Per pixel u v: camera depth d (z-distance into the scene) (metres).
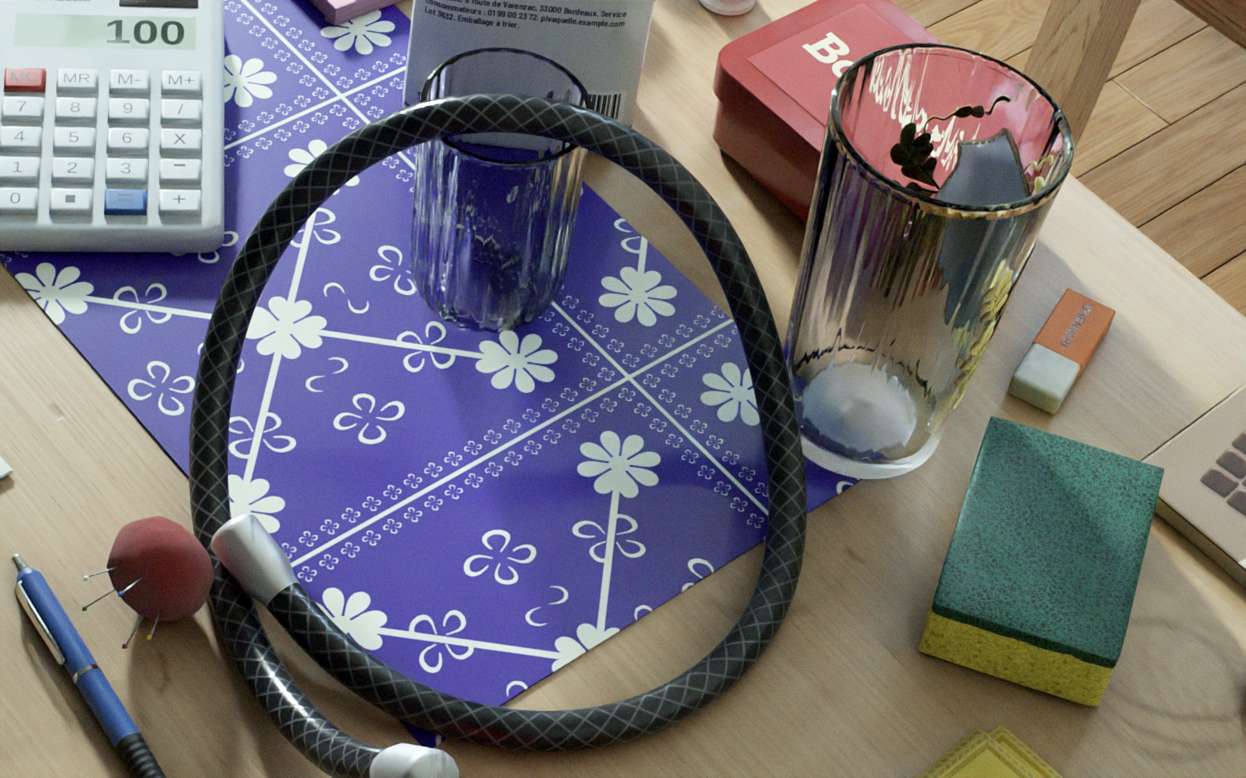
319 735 0.788
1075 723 0.873
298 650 0.851
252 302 0.886
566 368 0.953
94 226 0.954
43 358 0.924
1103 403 0.979
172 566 0.825
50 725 0.818
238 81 1.038
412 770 0.727
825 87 1.012
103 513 0.879
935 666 0.882
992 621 0.858
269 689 0.815
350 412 0.924
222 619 0.841
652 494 0.917
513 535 0.895
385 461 0.911
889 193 0.815
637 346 0.966
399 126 0.874
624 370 0.957
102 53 1.012
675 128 1.055
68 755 0.811
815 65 1.020
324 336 0.948
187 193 0.968
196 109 0.996
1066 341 0.983
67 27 1.018
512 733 0.824
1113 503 0.901
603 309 0.977
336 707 0.837
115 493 0.886
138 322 0.941
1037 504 0.897
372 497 0.899
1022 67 2.271
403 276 0.975
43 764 0.808
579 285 0.984
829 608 0.893
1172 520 0.937
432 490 0.904
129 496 0.886
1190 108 2.263
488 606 0.873
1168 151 2.218
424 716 0.824
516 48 0.989
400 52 1.064
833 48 1.029
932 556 0.916
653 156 0.890
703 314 0.982
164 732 0.822
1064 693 0.872
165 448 0.901
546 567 0.888
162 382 0.922
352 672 0.828
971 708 0.871
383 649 0.855
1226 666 0.899
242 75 1.041
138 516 0.880
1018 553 0.880
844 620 0.890
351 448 0.913
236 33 1.058
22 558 0.854
